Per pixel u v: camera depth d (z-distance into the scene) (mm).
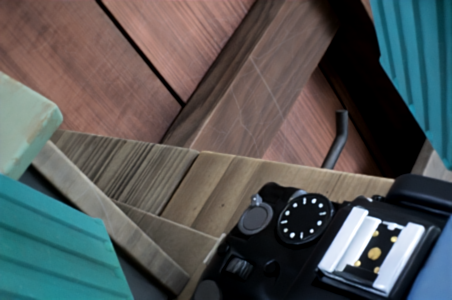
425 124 111
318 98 869
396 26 93
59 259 103
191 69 709
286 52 742
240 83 696
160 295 313
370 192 308
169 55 686
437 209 188
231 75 696
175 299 307
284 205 225
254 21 738
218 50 734
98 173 425
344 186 318
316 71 861
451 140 101
